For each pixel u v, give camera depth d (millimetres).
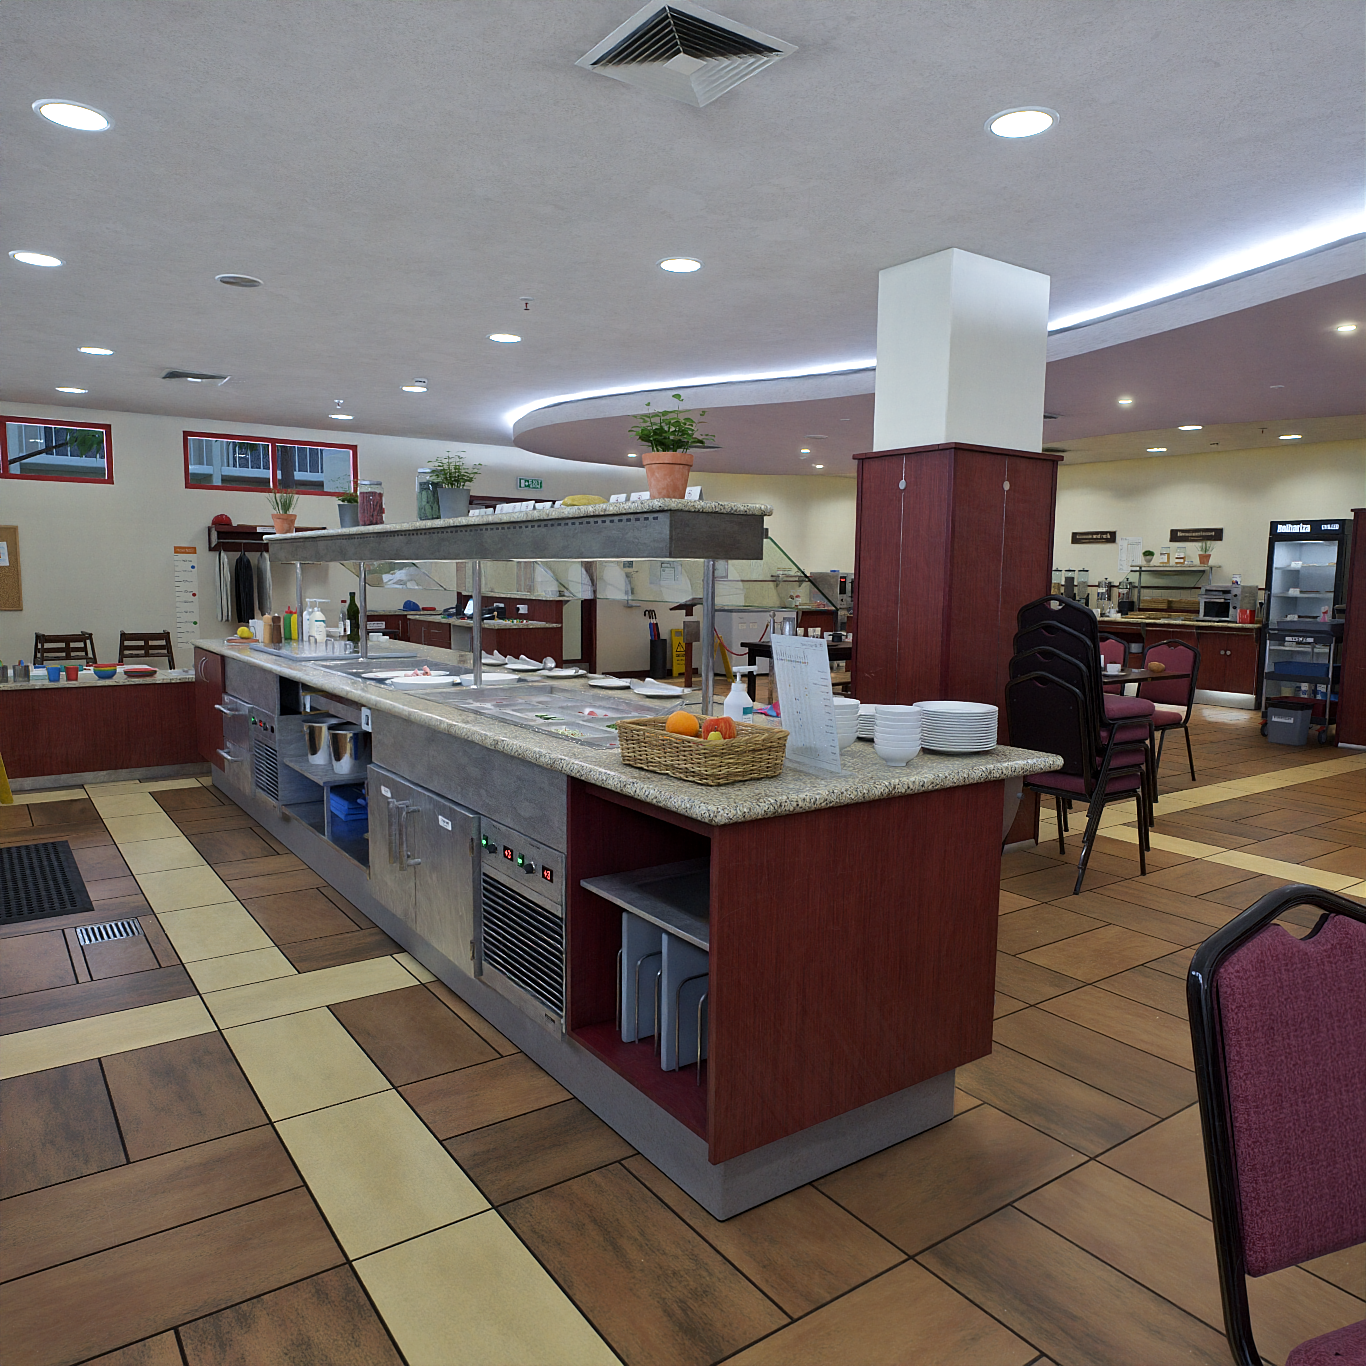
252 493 10302
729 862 1979
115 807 5693
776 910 2062
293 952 3577
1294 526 10140
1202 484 11554
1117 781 4497
